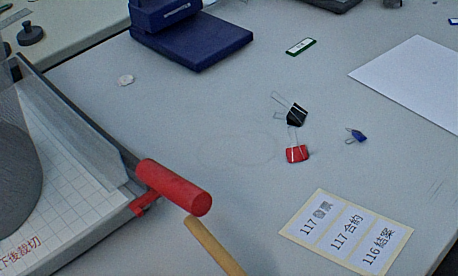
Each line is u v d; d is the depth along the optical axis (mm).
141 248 498
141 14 843
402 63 819
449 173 604
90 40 896
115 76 790
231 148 648
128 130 673
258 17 964
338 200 569
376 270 482
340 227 534
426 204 562
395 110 716
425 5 1004
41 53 832
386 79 780
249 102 734
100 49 864
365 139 663
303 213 552
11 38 880
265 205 563
